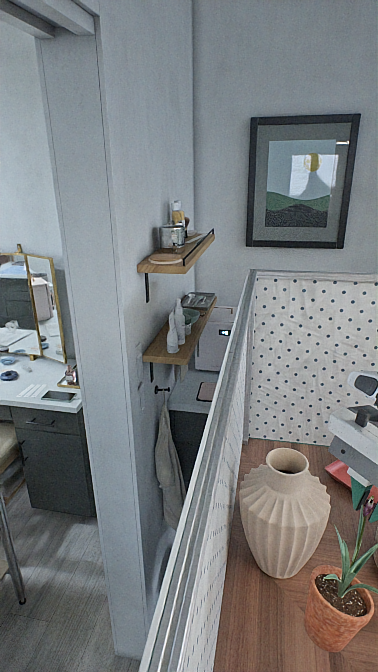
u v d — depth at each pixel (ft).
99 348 3.635
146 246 4.081
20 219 6.869
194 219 6.274
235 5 5.164
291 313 4.143
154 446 4.894
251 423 4.727
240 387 3.664
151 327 4.439
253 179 5.810
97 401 3.862
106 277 3.362
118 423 3.910
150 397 4.585
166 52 4.297
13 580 5.815
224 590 3.122
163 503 5.491
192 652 1.590
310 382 4.388
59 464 6.809
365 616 1.848
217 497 2.192
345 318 4.054
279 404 4.562
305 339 4.217
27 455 6.885
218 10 5.220
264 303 4.159
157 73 4.052
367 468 1.756
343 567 1.968
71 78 2.847
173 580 1.077
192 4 5.251
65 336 7.564
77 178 3.103
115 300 3.424
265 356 4.377
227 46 5.346
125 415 3.856
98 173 3.056
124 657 5.351
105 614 5.860
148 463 4.687
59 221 3.263
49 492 7.114
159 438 4.831
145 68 3.706
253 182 5.825
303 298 4.061
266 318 4.215
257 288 4.114
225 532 2.962
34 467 6.958
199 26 5.327
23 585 5.947
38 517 7.472
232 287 6.554
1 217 6.928
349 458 1.819
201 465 1.478
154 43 3.902
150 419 4.645
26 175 6.561
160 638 0.948
